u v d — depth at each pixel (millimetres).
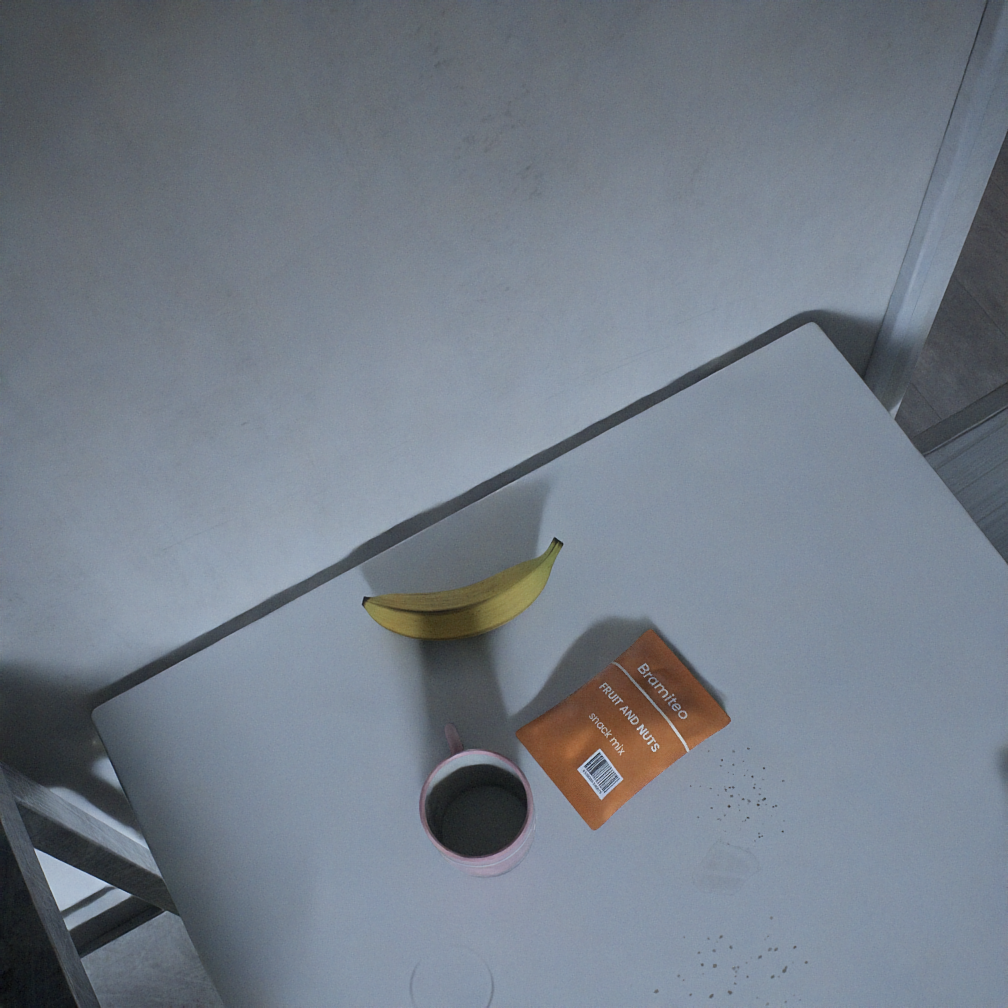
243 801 1027
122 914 1602
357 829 1012
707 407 1145
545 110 770
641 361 1103
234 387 836
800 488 1107
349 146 710
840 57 879
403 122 716
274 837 1013
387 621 1055
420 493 1091
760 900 969
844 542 1084
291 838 1012
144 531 919
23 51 550
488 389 1008
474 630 1046
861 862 975
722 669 1046
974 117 1005
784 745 1017
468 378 979
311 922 984
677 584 1079
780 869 978
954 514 1088
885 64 915
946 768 1000
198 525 950
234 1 589
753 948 955
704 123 864
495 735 1036
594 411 1134
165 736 1053
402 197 769
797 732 1021
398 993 958
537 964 961
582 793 1003
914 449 1115
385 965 968
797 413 1137
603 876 985
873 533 1086
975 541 1076
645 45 766
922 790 994
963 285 2046
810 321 1213
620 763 999
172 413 824
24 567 876
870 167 1029
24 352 707
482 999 953
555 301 953
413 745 1037
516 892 984
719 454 1125
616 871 986
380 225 780
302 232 748
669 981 949
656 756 1001
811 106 912
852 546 1082
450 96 718
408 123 719
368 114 697
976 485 1901
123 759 1047
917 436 1938
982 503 1889
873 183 1054
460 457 1076
